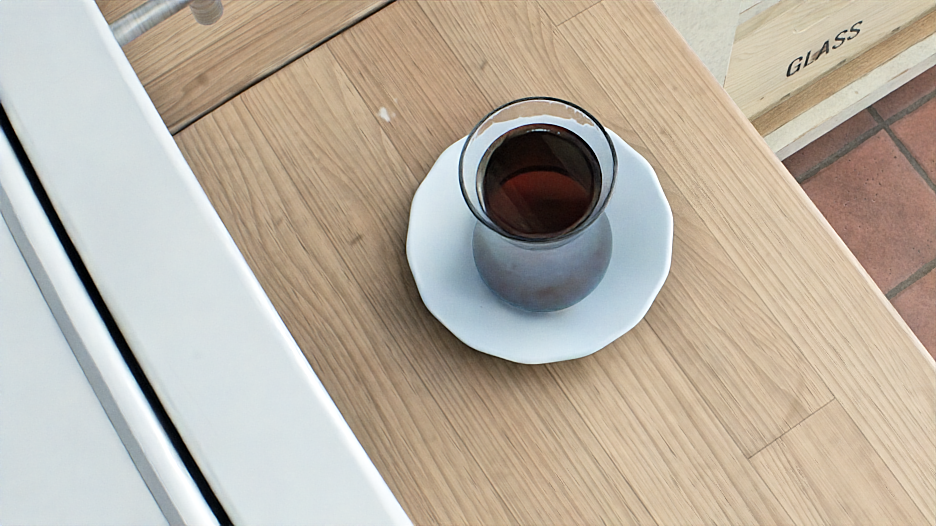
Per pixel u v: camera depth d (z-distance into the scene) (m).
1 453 0.257
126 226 0.276
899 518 0.552
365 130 0.576
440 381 0.548
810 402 0.562
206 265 0.276
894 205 1.596
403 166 0.573
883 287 1.564
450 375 0.549
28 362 0.263
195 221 0.278
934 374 0.571
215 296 0.274
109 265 0.273
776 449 0.555
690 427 0.553
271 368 0.271
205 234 0.277
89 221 0.275
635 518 0.540
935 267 1.578
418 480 0.535
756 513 0.546
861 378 0.567
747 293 0.573
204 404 0.267
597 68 0.596
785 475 0.552
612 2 0.606
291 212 0.562
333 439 0.268
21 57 0.285
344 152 0.572
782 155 1.439
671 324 0.565
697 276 0.573
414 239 0.547
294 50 0.584
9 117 0.281
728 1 0.721
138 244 0.275
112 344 0.269
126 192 0.278
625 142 0.569
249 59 0.580
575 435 0.547
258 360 0.271
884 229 1.585
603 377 0.556
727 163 0.589
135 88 0.286
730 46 0.774
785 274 0.577
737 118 0.596
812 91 1.442
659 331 0.564
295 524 0.262
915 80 1.648
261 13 0.587
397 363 0.548
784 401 0.561
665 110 0.593
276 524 0.262
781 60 1.332
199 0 0.504
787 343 0.568
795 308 0.573
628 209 0.568
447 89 0.586
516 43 0.595
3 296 0.266
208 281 0.275
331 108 0.577
